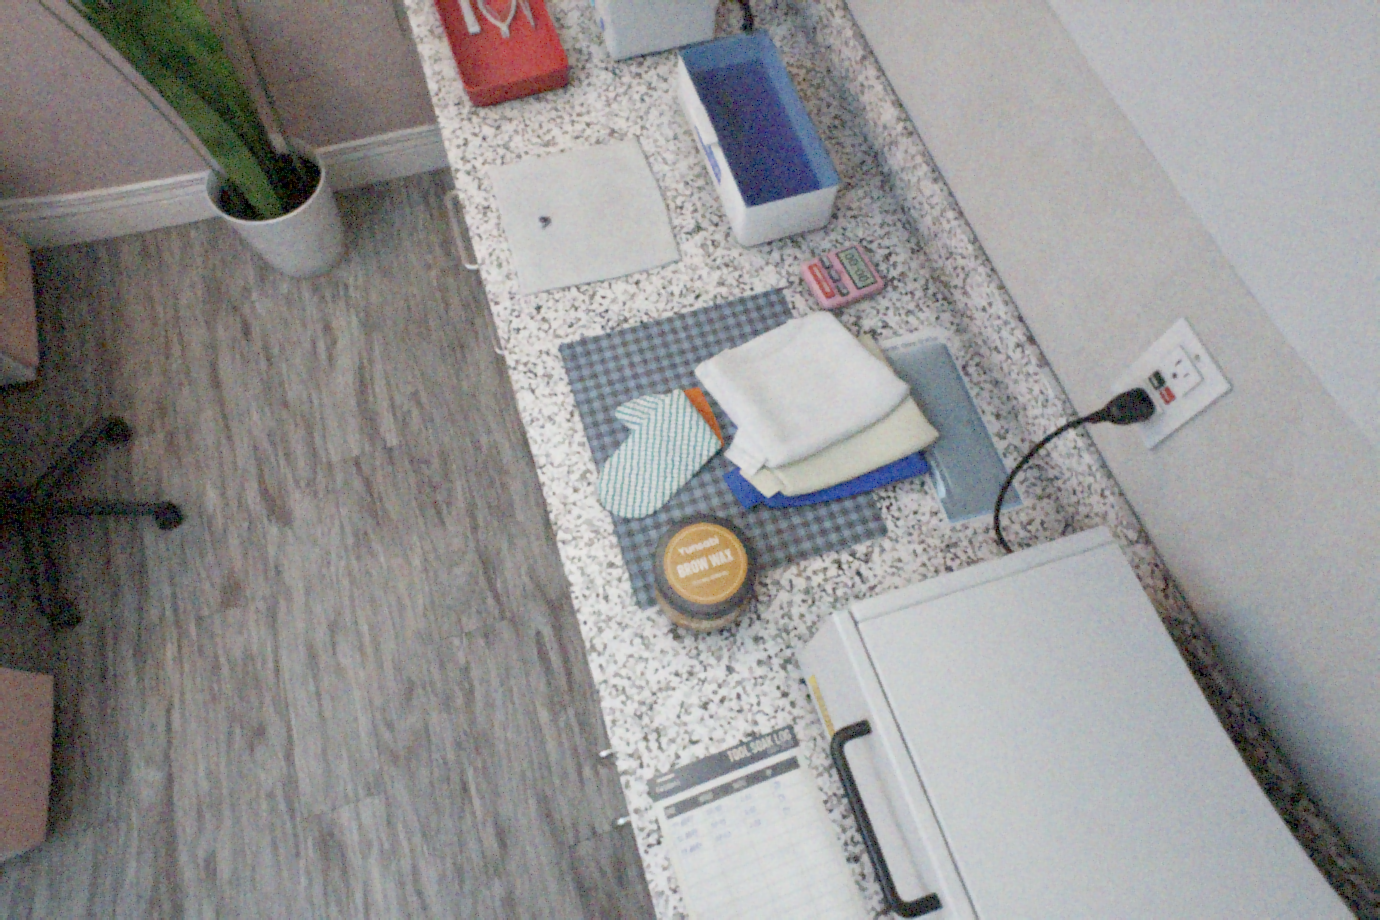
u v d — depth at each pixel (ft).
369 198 7.059
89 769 5.248
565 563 2.753
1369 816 2.153
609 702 2.578
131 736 5.323
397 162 6.988
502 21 3.736
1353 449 1.859
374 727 5.364
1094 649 2.013
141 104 5.974
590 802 5.206
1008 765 1.903
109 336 6.475
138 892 4.991
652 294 3.189
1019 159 2.655
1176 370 2.229
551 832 5.136
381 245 6.870
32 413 6.202
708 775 2.498
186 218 6.852
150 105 5.994
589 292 3.187
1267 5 0.678
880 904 2.374
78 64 5.673
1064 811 1.867
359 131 6.666
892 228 3.332
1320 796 2.253
